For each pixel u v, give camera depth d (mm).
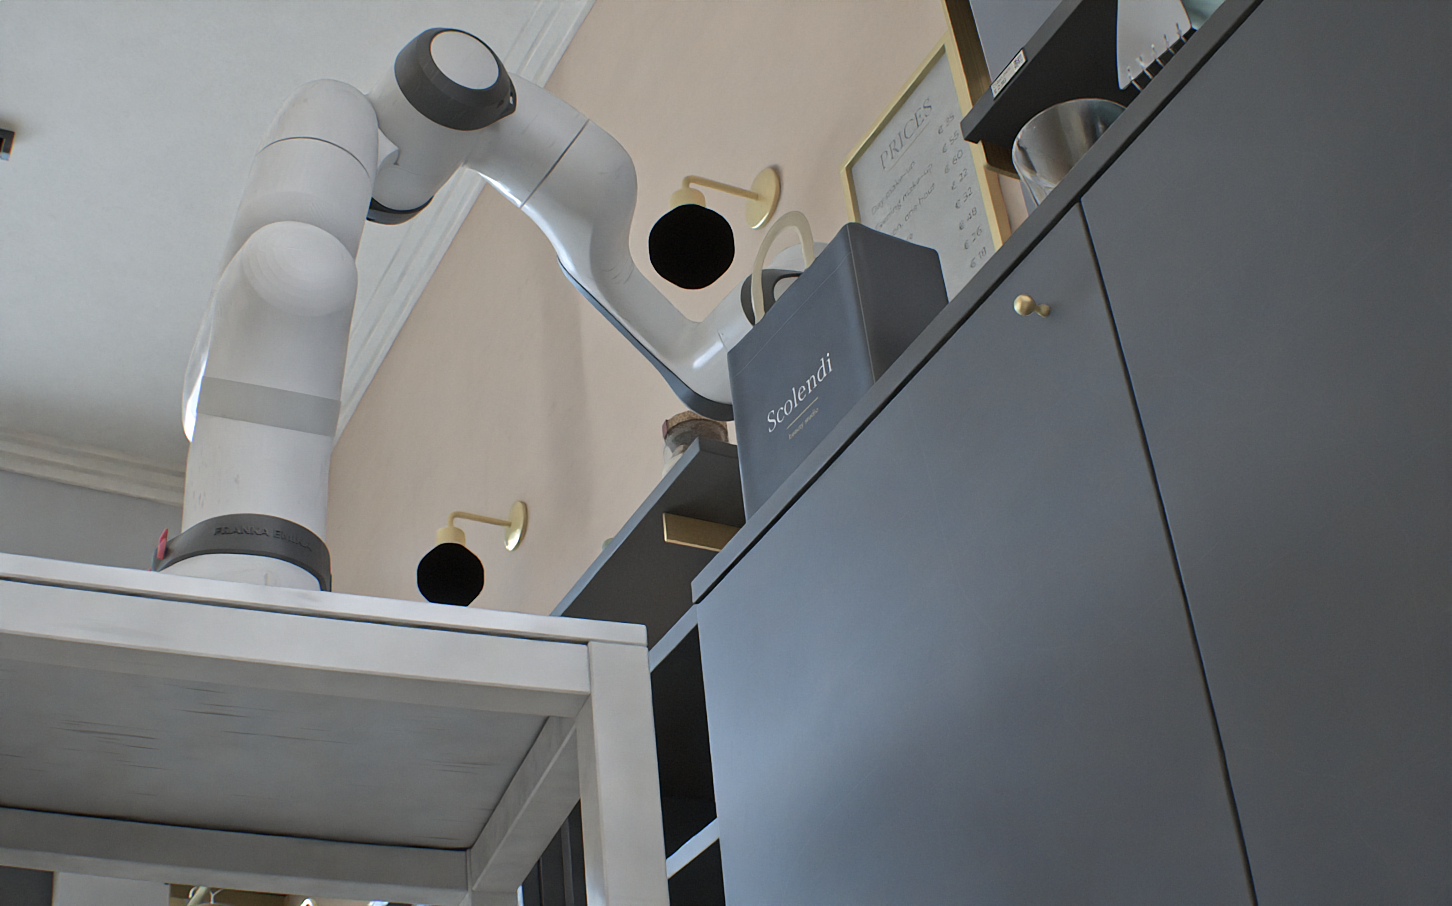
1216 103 1007
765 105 2716
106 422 4598
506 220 3726
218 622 1095
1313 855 826
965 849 1079
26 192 3881
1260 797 867
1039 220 1143
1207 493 953
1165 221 1030
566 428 3175
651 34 3207
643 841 1110
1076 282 1098
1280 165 948
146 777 1297
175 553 1290
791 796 1276
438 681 1129
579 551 3009
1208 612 933
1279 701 871
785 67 2681
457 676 1133
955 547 1158
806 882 1233
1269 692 879
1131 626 987
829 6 2591
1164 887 915
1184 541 962
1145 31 1103
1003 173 1594
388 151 1629
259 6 3536
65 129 3741
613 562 2424
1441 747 770
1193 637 941
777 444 1505
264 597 1114
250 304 1355
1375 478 843
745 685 1371
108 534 4639
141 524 4706
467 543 3529
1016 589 1090
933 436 1208
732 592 1421
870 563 1247
